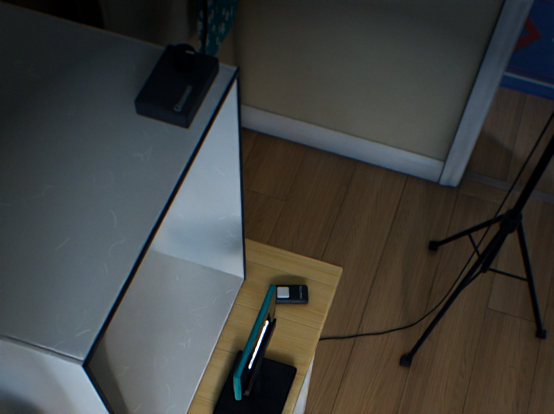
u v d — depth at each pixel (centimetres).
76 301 56.2
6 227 58.9
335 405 176.5
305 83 194.3
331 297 105.3
